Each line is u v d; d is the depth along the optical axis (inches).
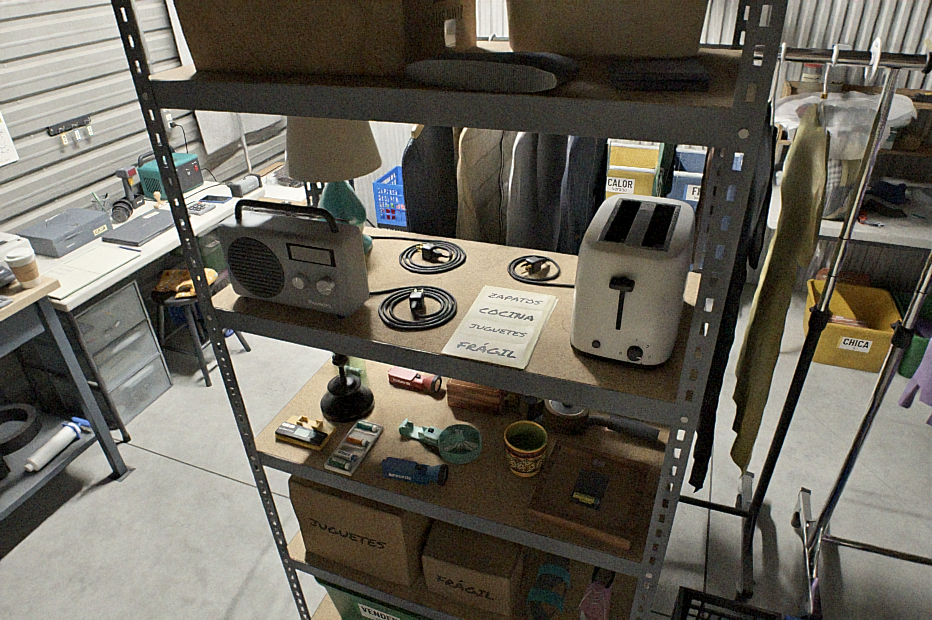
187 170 120.38
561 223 52.67
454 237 66.80
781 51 48.19
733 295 56.25
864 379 109.13
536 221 62.78
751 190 54.43
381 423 54.94
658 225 40.18
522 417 54.38
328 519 55.71
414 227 57.21
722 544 80.82
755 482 89.76
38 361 107.81
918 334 109.55
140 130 120.93
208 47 35.91
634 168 118.68
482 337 39.88
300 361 119.95
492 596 53.27
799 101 102.86
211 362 120.54
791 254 49.78
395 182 161.26
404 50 32.11
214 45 35.63
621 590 56.22
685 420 34.12
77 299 87.11
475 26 40.81
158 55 121.35
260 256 41.89
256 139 154.32
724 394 107.21
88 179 111.49
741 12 36.97
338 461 50.10
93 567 80.41
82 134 108.79
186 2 34.79
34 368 107.26
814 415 101.60
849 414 101.41
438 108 30.17
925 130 111.97
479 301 43.79
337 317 42.68
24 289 75.88
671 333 35.41
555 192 60.93
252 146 153.68
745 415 59.41
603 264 34.04
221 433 102.81
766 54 23.74
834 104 102.51
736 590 70.91
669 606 73.55
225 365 48.65
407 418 55.41
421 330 41.07
